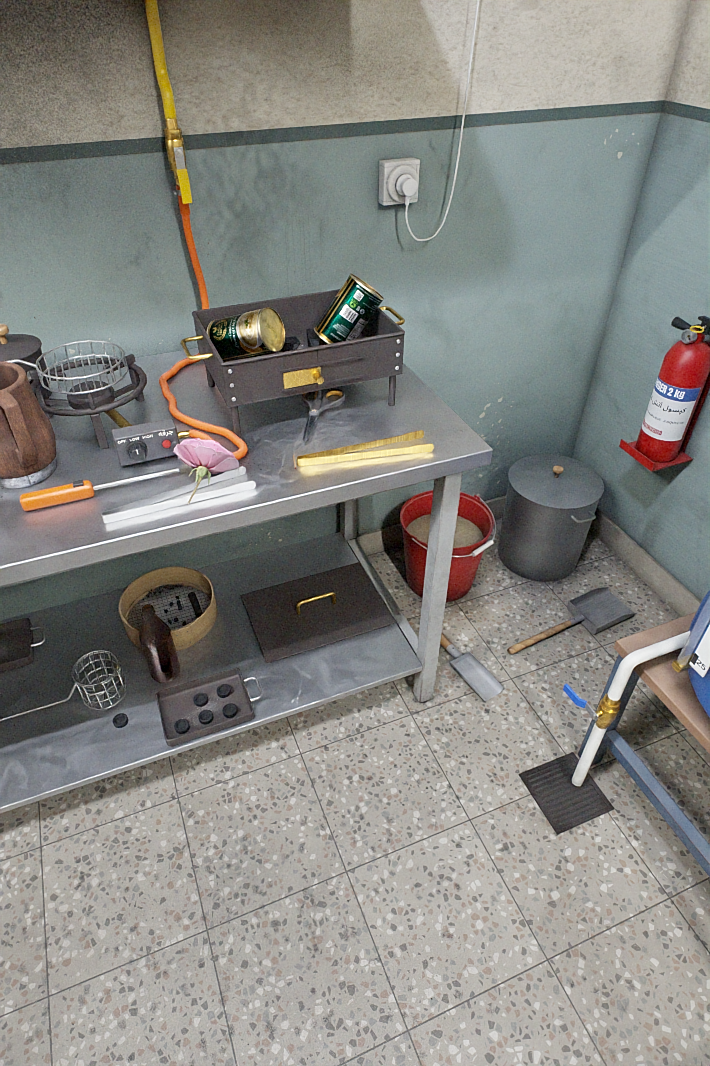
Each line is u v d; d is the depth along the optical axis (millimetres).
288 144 1348
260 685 1580
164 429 1130
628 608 1975
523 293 1787
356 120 1369
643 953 1291
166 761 1605
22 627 1714
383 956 1288
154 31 1137
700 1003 1229
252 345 1208
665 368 1637
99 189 1271
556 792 1542
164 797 1535
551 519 1903
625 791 1545
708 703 1171
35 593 1781
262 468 1148
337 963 1279
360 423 1261
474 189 1556
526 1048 1178
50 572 997
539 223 1676
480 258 1673
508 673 1804
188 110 1248
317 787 1553
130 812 1508
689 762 1601
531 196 1623
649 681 1282
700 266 1621
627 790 1547
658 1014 1216
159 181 1301
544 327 1885
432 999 1234
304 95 1306
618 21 1447
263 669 1616
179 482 1117
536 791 1541
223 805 1520
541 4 1368
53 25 1104
